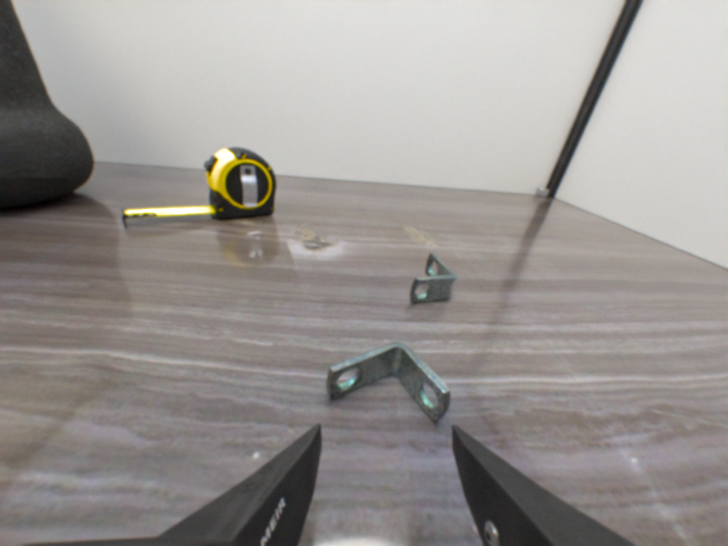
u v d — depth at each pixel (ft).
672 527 0.395
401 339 0.677
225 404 0.496
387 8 1.632
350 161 2.052
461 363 0.627
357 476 0.416
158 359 0.566
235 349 0.606
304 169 2.060
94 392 0.494
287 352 0.611
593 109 1.915
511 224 1.537
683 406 0.578
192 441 0.438
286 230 1.193
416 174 2.129
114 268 0.833
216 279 0.830
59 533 0.336
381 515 0.378
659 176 1.519
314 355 0.610
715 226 1.290
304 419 0.484
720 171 1.282
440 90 1.858
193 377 0.537
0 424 0.435
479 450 0.287
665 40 1.519
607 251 1.309
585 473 0.448
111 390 0.500
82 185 1.329
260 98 1.819
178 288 0.776
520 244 1.289
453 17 1.671
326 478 0.411
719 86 1.297
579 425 0.520
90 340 0.593
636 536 0.383
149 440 0.434
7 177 1.002
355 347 0.641
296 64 1.740
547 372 0.626
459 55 1.768
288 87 1.798
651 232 1.546
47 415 0.453
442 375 0.593
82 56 1.657
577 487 0.429
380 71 1.785
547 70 1.838
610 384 0.612
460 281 0.946
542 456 0.465
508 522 0.222
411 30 1.690
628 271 1.135
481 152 2.076
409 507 0.389
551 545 0.176
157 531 0.345
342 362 0.495
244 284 0.820
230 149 1.172
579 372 0.635
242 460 0.421
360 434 0.470
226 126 1.888
